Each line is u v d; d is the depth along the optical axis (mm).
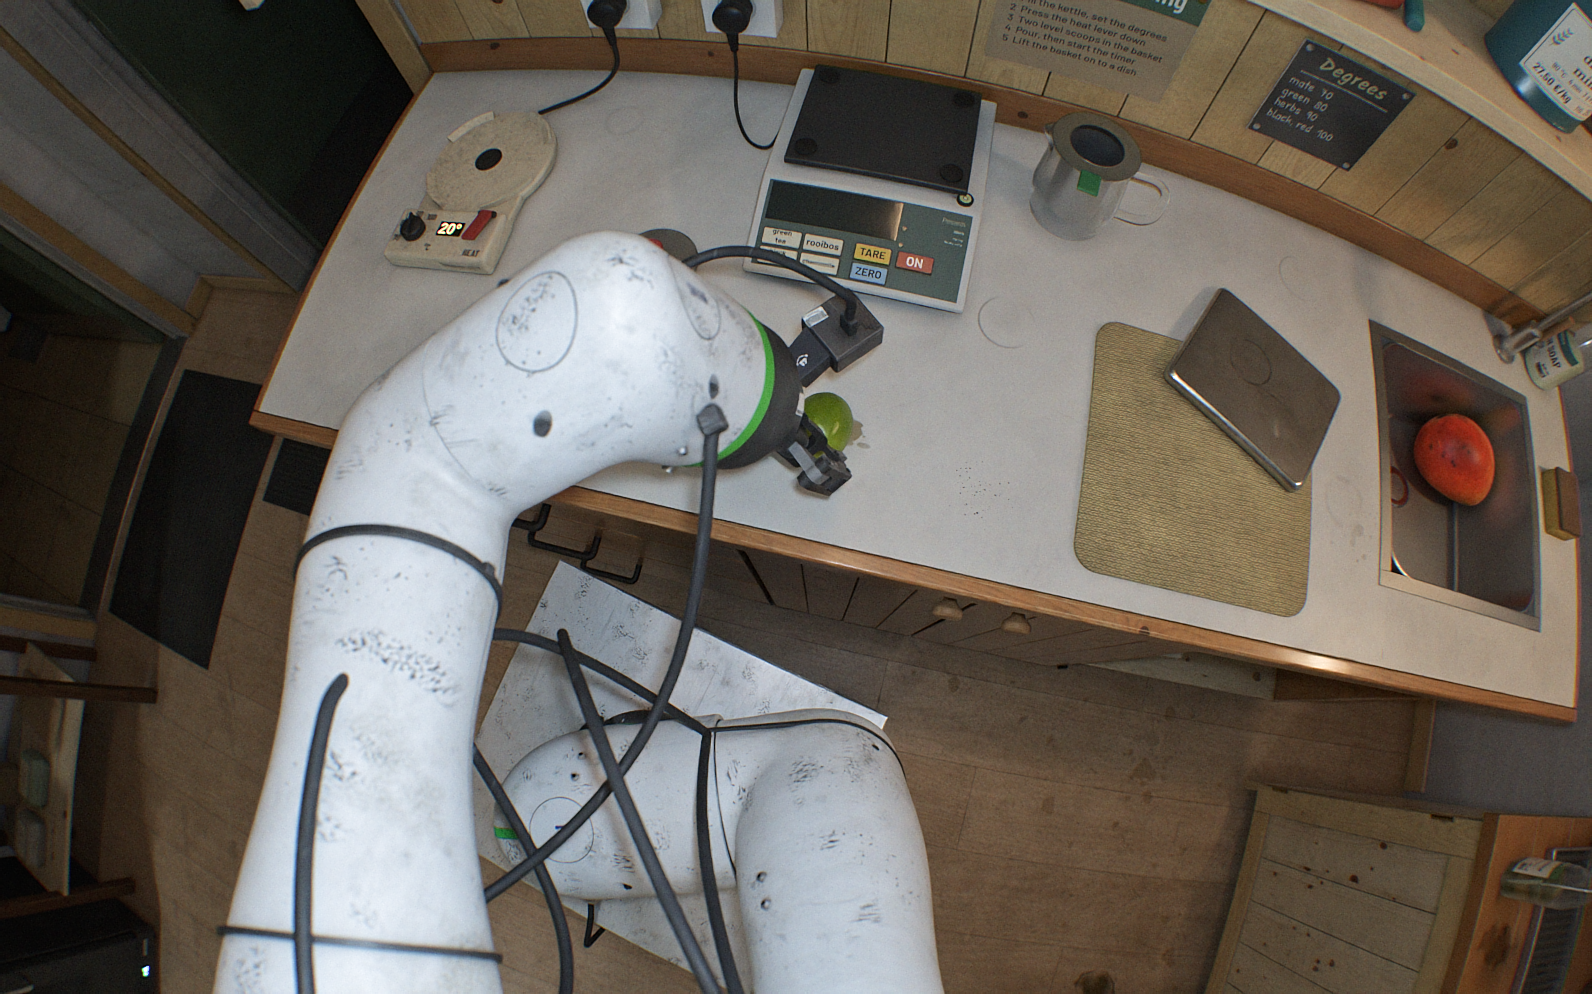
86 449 1738
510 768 695
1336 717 1414
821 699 702
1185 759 1420
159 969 1329
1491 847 618
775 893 338
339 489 277
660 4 678
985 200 732
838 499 659
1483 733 1127
